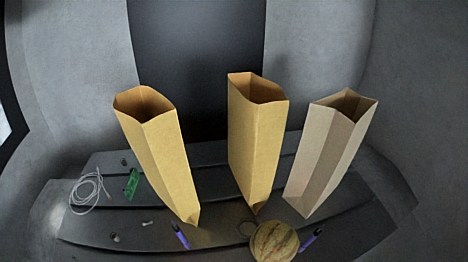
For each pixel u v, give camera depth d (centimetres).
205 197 43.3
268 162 28.6
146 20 57.5
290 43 76.5
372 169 63.0
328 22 72.4
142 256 30.5
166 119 20.3
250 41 71.0
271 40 74.4
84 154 87.9
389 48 68.5
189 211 31.4
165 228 35.3
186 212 30.7
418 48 49.2
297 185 37.6
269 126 24.3
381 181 56.9
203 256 30.5
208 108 86.0
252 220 36.7
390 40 66.2
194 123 89.2
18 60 38.9
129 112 28.4
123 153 55.8
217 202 44.5
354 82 96.5
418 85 54.8
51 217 38.0
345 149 24.8
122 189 43.3
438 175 42.8
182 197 28.1
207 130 93.3
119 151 56.5
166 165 22.9
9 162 33.9
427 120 51.5
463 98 26.5
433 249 30.6
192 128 90.7
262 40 71.6
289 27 71.9
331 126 26.7
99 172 47.5
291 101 95.8
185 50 68.1
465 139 26.3
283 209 40.0
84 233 29.7
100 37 57.3
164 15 58.1
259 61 77.0
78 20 49.4
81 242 27.4
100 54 61.4
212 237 34.3
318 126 28.0
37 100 60.4
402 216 43.3
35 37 42.6
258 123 23.0
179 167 25.0
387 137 79.7
